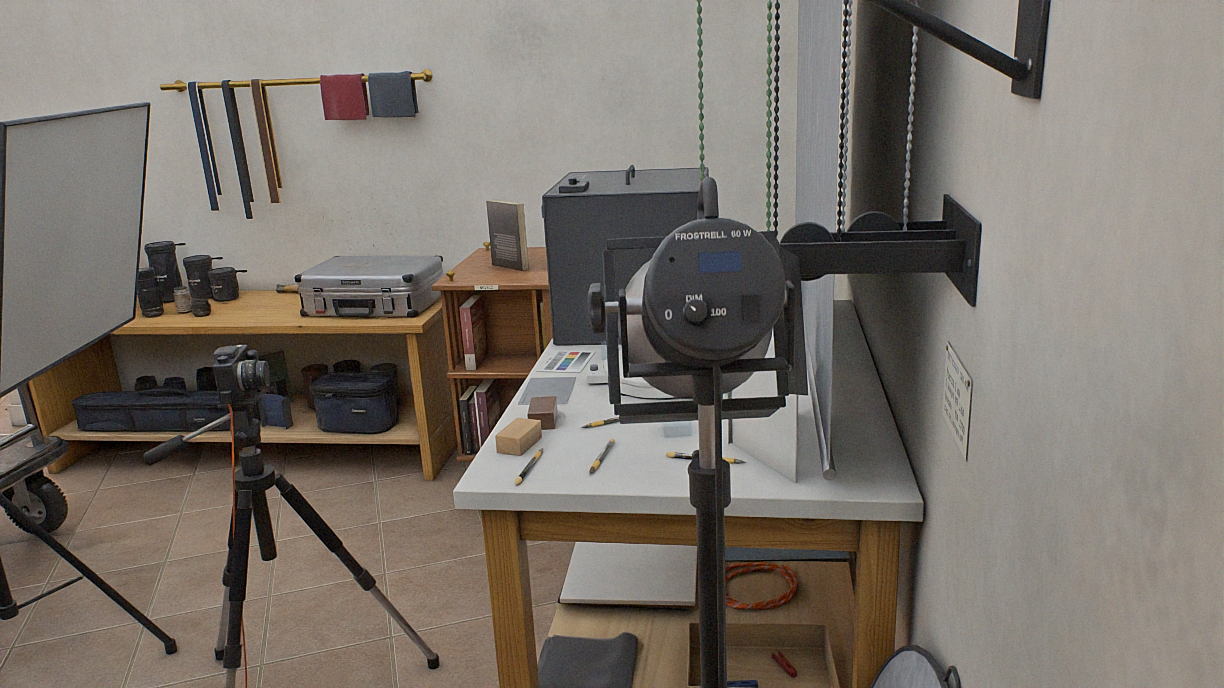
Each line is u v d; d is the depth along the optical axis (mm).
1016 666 938
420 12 3074
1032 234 876
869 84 2116
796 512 1449
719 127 3050
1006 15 969
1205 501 545
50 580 2674
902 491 1447
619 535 1577
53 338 1863
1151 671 621
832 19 1354
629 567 2170
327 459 3350
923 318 1438
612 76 3048
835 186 1299
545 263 2912
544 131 3139
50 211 1754
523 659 1664
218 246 3452
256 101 3158
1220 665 530
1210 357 538
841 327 2241
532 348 2941
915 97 1511
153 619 2460
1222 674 528
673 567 2160
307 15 3132
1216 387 531
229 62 3223
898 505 1420
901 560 1666
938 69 1323
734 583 2149
